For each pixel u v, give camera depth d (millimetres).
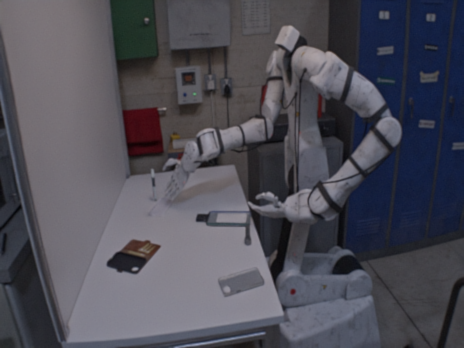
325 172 1353
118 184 1702
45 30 900
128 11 1969
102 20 1563
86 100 1273
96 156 1361
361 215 2299
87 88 1293
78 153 1151
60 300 895
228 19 2086
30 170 784
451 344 1692
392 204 2317
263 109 1545
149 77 2244
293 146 1404
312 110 1316
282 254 1519
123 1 1948
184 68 2157
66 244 984
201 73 2290
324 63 1064
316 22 2316
